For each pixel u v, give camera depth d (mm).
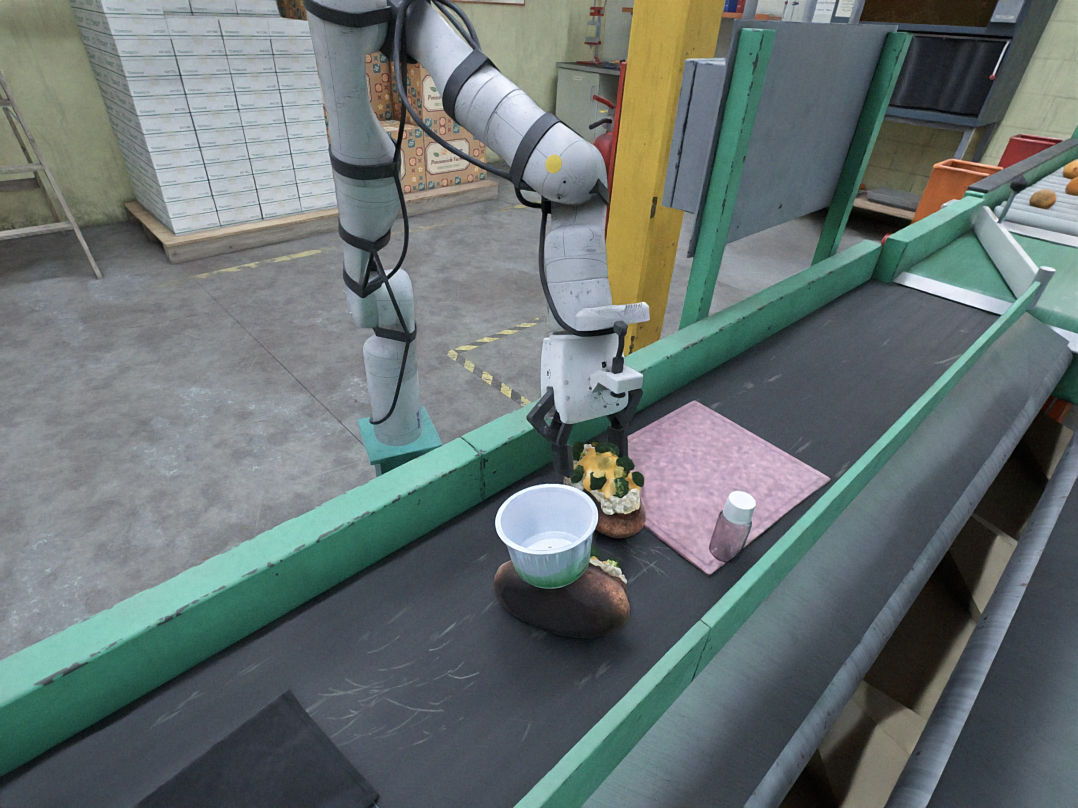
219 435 2147
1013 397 1034
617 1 5765
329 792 448
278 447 2105
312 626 575
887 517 766
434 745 489
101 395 2323
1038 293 1246
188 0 3384
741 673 579
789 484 781
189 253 3474
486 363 2654
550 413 693
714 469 800
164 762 468
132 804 443
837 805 691
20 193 3601
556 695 530
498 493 746
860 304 1313
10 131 3450
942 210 1617
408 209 4350
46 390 2336
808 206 1211
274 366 2557
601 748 426
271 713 492
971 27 3481
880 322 1237
